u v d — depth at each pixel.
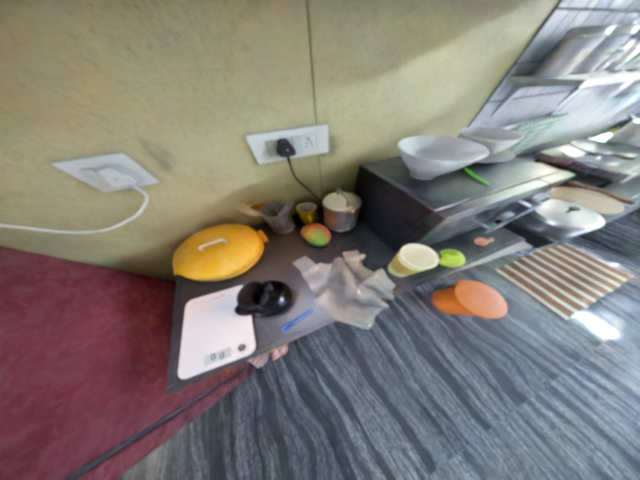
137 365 0.430
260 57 0.282
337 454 0.720
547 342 0.970
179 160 0.372
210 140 0.360
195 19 0.230
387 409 0.807
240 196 0.520
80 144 0.294
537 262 1.330
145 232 0.507
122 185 0.346
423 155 0.427
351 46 0.312
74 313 0.372
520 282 1.219
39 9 0.189
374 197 0.493
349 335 1.026
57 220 0.388
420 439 0.741
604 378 0.858
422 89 0.433
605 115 0.950
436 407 0.806
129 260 0.586
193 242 0.494
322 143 0.456
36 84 0.229
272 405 0.828
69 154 0.300
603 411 0.780
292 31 0.270
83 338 0.366
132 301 0.497
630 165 0.737
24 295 0.322
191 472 0.700
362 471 0.688
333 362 0.937
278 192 0.563
